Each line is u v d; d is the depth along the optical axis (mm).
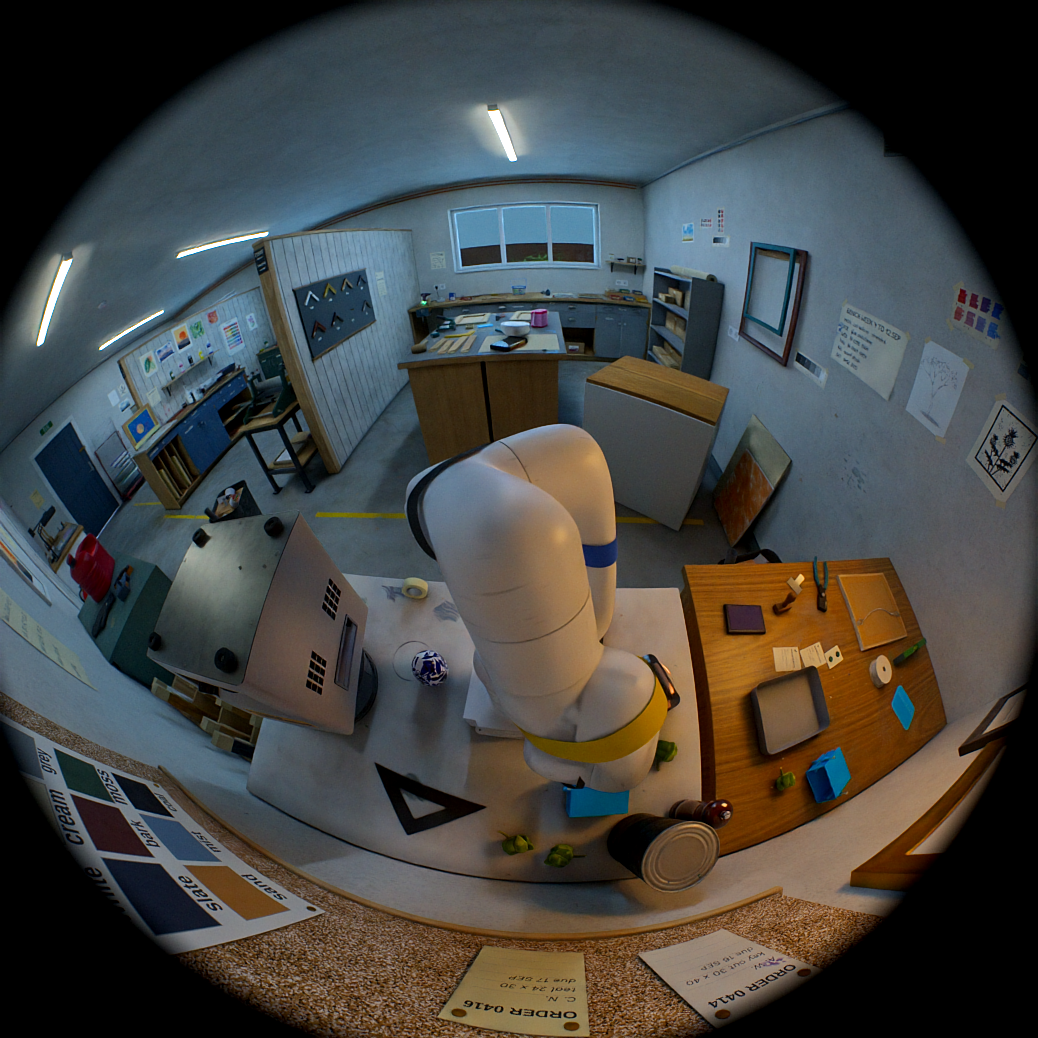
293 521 358
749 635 589
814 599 608
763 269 1136
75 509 2076
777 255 946
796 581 640
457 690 570
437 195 2820
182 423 2529
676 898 180
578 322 3652
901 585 537
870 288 453
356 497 2414
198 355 2852
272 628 284
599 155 1637
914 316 297
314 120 527
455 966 76
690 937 82
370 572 1909
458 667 603
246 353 3827
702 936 75
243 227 1643
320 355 2169
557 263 3621
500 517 155
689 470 1650
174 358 2432
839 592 600
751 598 652
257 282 3510
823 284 721
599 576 323
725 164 901
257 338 3977
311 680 334
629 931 118
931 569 404
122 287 897
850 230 386
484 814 404
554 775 237
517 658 171
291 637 315
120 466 2990
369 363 2989
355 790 424
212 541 348
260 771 416
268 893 95
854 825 133
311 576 380
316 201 1934
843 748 328
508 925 164
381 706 547
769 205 786
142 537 2408
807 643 536
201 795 226
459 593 165
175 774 227
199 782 267
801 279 834
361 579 762
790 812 287
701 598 675
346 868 239
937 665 293
